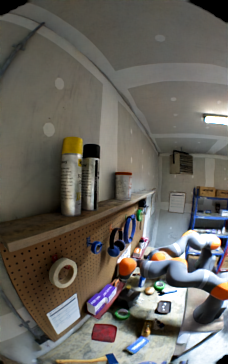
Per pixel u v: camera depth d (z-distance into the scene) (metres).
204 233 1.966
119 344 0.356
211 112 0.769
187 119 1.043
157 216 2.808
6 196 0.262
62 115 0.400
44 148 0.359
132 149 1.089
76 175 0.365
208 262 0.988
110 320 0.587
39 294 0.297
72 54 0.348
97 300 0.541
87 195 0.442
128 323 0.551
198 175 2.318
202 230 2.028
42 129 0.340
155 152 2.337
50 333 0.272
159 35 0.226
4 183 0.255
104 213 0.455
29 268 0.286
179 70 0.443
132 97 0.848
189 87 0.570
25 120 0.281
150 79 0.598
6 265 0.222
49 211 0.394
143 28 0.203
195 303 0.591
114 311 0.682
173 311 0.592
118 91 0.782
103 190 0.696
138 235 1.407
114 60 0.461
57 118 0.383
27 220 0.290
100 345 0.346
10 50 0.125
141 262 0.849
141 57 0.415
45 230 0.246
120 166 0.877
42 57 0.241
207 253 1.035
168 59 0.382
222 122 0.778
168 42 0.257
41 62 0.249
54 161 0.401
